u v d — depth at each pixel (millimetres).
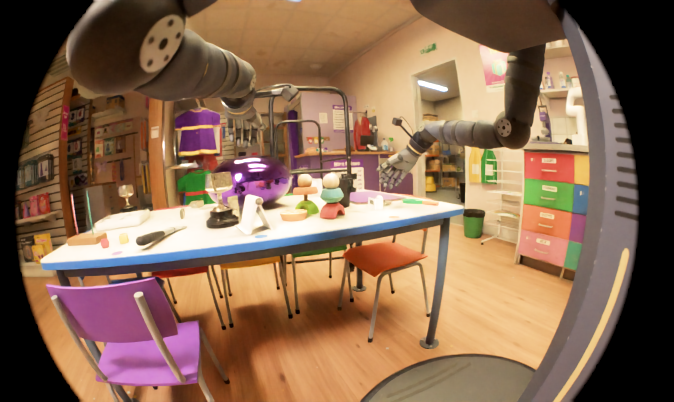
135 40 81
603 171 97
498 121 434
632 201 68
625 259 73
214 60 212
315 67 4713
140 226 702
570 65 1033
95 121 3512
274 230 604
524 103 364
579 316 113
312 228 608
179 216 862
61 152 1512
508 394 330
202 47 168
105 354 367
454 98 6099
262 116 5113
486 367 443
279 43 3565
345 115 1539
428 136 699
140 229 656
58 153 1467
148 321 313
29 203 1284
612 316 76
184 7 98
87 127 2510
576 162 956
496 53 1754
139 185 3979
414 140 731
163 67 126
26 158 1175
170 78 150
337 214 763
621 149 74
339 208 723
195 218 806
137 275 978
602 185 100
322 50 3999
